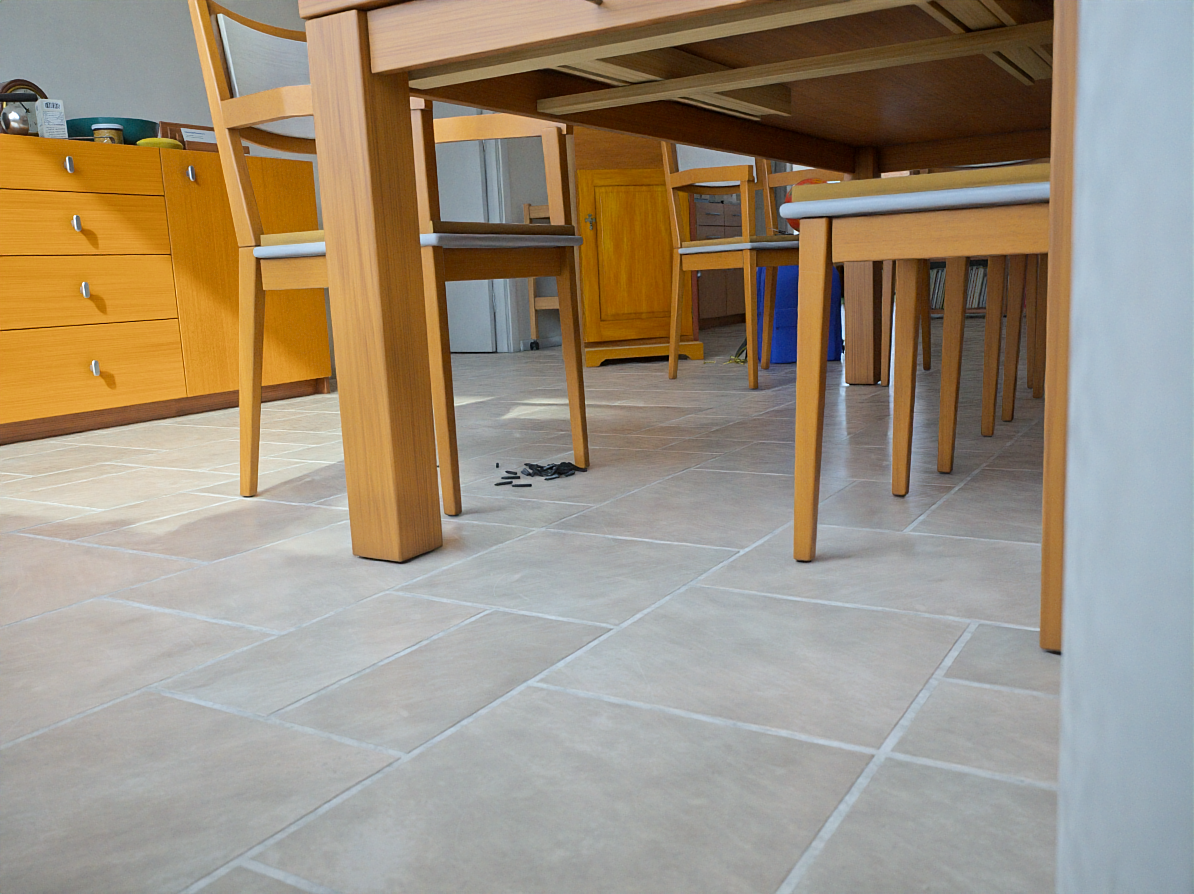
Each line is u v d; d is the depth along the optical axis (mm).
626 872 650
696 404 2906
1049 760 769
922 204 1150
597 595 1216
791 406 2771
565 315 1956
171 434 2804
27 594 1333
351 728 882
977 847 659
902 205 1161
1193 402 276
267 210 3401
